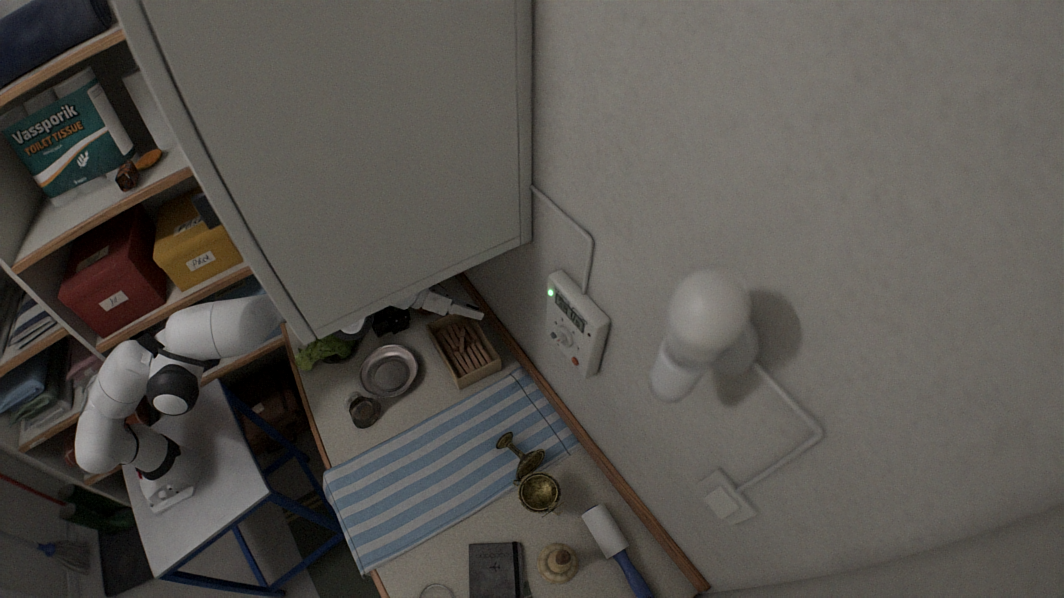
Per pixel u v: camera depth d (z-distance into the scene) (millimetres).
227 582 1024
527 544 766
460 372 991
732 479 482
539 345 897
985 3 111
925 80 157
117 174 728
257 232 408
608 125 411
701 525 604
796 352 325
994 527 187
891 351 242
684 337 277
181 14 235
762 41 232
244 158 350
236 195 368
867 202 221
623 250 489
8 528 947
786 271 303
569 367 803
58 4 481
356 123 397
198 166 326
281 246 438
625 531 777
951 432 212
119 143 778
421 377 1012
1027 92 113
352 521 777
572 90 431
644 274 474
